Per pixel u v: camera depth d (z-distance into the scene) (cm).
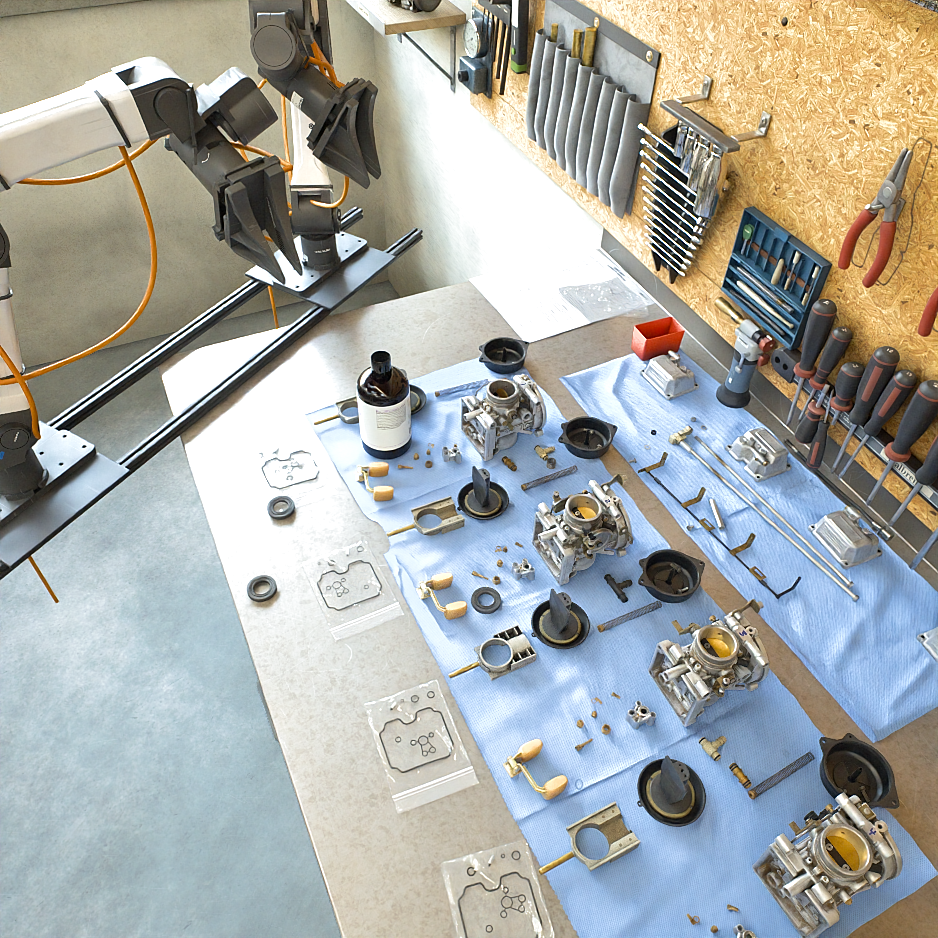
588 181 149.2
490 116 183.8
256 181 91.5
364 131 115.5
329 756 89.3
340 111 110.9
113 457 242.2
